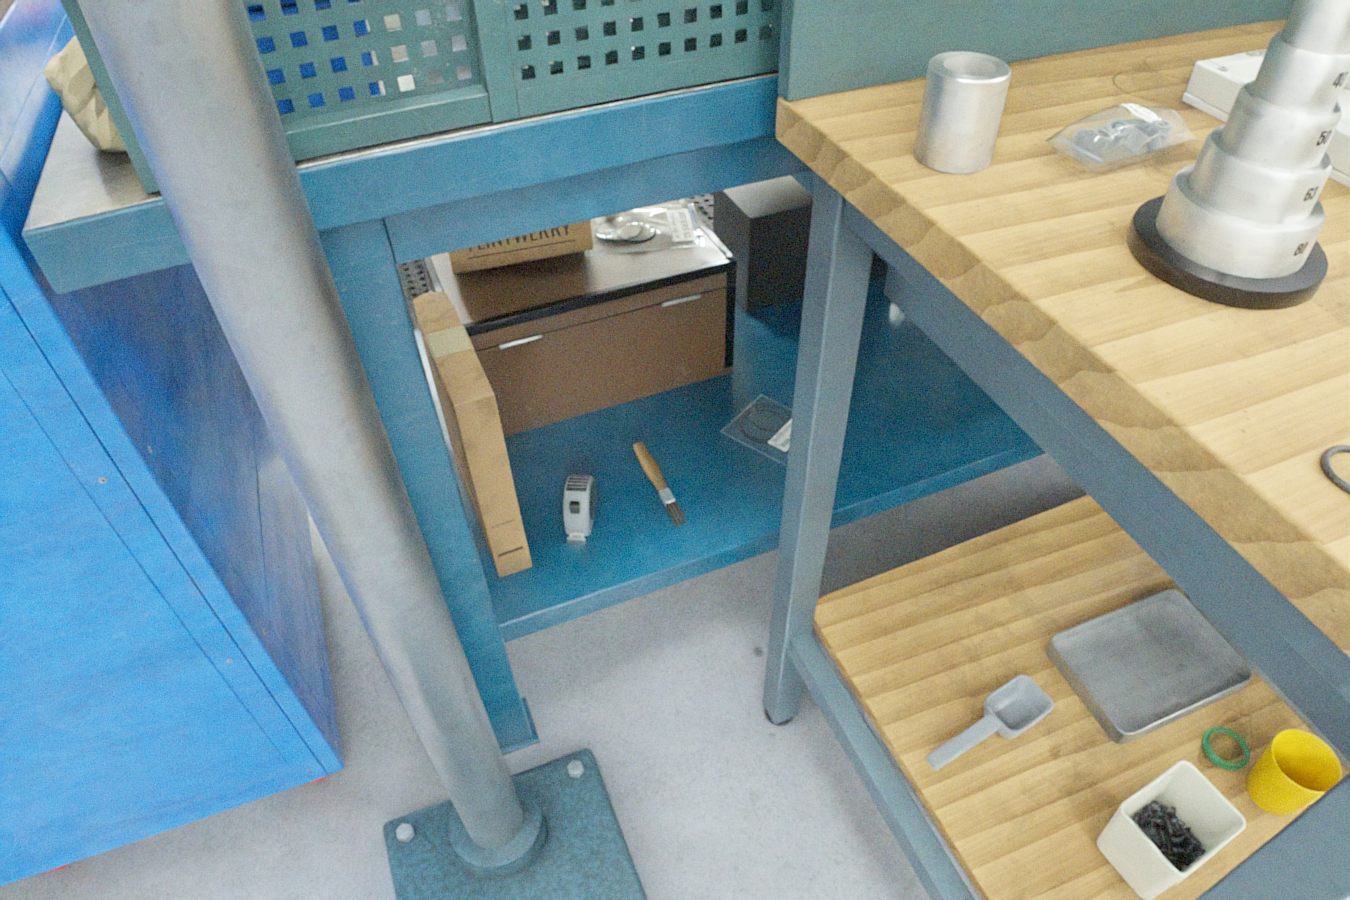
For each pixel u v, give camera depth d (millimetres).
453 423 996
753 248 1421
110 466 666
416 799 1167
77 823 933
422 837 1076
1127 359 404
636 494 1207
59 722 822
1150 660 1007
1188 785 833
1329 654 366
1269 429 368
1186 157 554
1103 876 835
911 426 1293
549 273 1234
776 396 1348
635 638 1347
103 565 723
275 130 431
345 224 605
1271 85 392
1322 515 332
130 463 671
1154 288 446
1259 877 431
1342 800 371
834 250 680
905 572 1114
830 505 911
